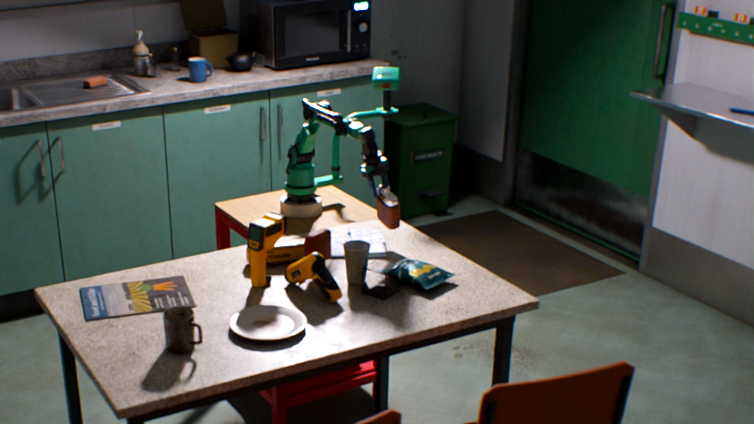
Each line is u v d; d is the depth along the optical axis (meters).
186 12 4.678
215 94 4.363
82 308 2.790
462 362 3.978
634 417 3.590
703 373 3.854
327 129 4.696
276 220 2.834
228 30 4.741
